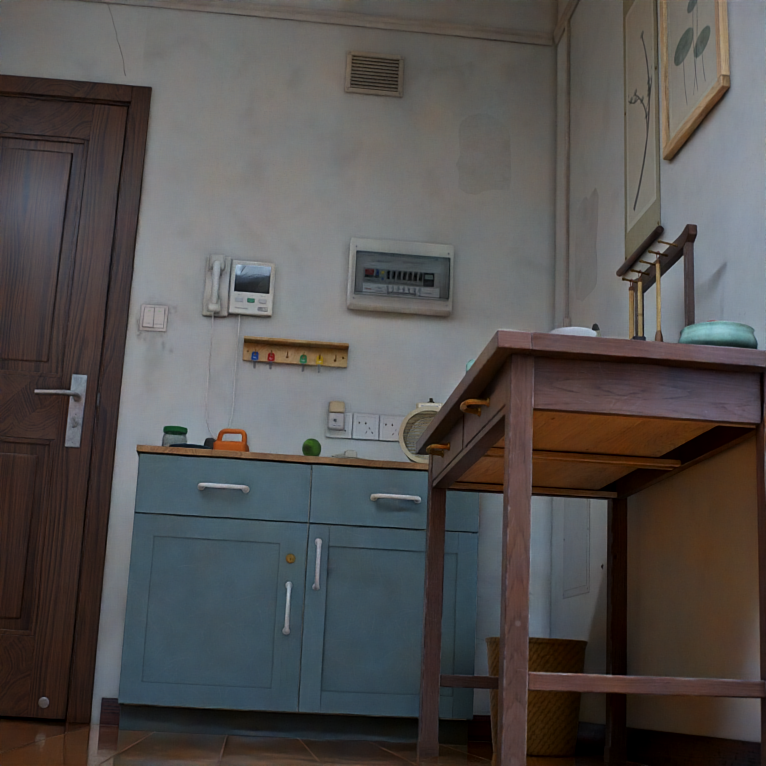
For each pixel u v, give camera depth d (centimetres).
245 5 431.6
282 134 423.9
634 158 336.4
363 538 359.9
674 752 269.0
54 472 387.8
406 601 357.7
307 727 351.7
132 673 343.1
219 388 400.6
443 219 423.7
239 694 345.3
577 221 396.9
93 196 410.5
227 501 357.5
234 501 357.8
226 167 418.6
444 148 430.0
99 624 378.7
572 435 245.4
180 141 418.8
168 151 417.5
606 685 205.3
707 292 273.7
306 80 429.7
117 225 409.1
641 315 281.2
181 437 395.3
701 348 217.1
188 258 409.5
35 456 388.7
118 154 415.1
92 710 372.5
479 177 429.0
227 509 357.0
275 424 400.0
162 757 239.6
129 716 346.4
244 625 350.3
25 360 395.7
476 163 430.1
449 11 442.9
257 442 398.0
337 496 361.8
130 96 418.9
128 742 284.9
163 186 414.3
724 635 249.1
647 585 300.6
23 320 398.3
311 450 365.5
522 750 200.1
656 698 287.4
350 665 351.5
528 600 206.1
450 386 410.2
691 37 292.3
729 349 217.7
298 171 421.4
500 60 440.7
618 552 306.9
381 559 359.6
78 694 371.7
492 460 275.7
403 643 354.7
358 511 361.5
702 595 263.2
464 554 362.3
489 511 401.9
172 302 405.4
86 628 376.5
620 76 357.2
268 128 423.8
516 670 203.1
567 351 214.0
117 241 406.4
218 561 353.6
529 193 429.9
